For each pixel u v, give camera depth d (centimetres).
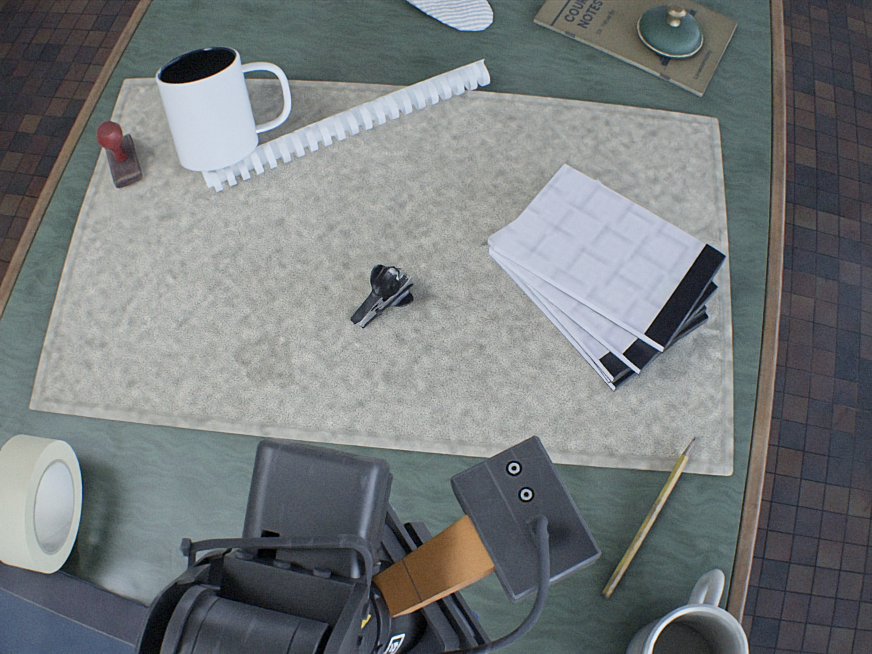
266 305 82.6
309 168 88.0
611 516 75.0
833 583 153.9
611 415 78.0
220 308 82.6
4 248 185.0
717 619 63.9
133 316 82.5
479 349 80.5
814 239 181.2
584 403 78.4
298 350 80.9
